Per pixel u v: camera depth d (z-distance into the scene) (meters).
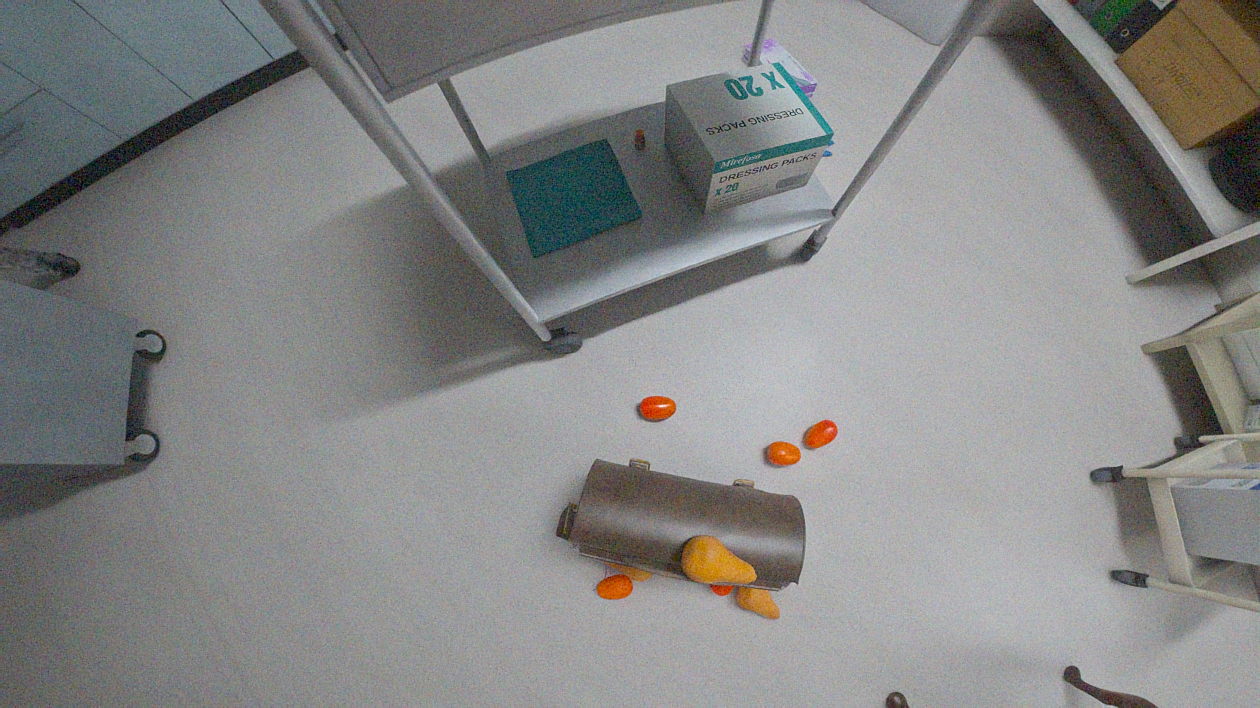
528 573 0.808
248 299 0.976
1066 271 0.958
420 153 1.071
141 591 0.772
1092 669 0.697
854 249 0.971
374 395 0.902
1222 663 0.666
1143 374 0.877
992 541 0.792
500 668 0.756
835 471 0.847
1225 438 0.691
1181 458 0.688
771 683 0.741
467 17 0.218
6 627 0.726
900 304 0.935
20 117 0.799
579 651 0.767
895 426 0.866
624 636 0.774
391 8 0.191
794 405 0.883
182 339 0.953
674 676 0.751
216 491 0.844
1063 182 1.038
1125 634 0.711
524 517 0.836
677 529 0.578
